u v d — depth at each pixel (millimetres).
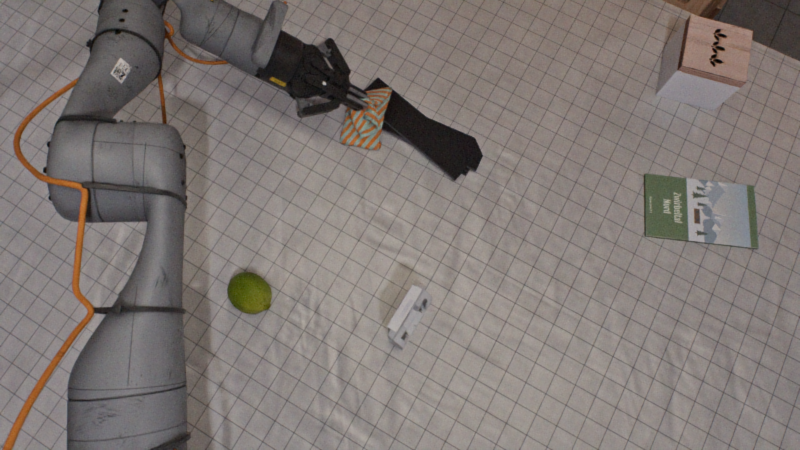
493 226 833
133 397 413
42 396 763
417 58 922
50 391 765
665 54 907
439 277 811
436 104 896
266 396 762
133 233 834
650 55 921
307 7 953
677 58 841
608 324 789
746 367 770
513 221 836
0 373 773
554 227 832
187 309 799
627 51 924
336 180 857
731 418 750
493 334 786
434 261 818
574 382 765
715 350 777
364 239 829
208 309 799
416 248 824
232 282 761
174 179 465
